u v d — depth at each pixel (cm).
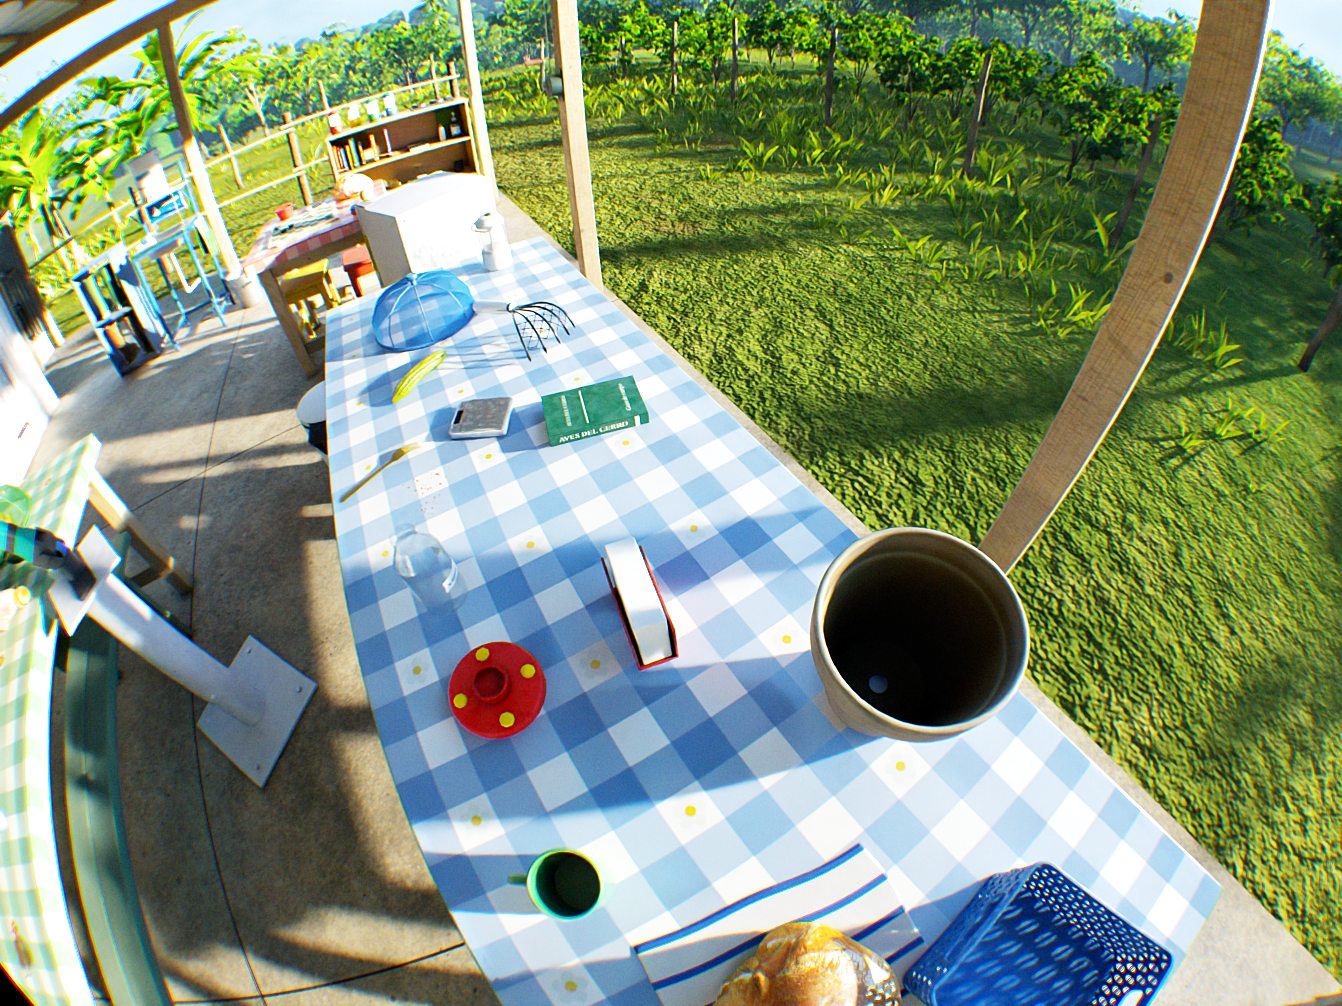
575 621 71.4
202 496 168.6
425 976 65.5
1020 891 40.6
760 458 96.4
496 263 151.6
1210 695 116.2
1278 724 99.3
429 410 104.7
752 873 46.6
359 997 54.8
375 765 106.3
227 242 281.4
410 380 107.8
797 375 241.7
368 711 117.8
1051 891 36.9
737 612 73.4
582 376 113.8
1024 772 53.1
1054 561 164.4
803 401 228.0
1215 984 40.1
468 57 325.2
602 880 39.1
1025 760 54.4
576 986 34.6
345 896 76.1
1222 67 36.1
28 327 245.7
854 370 245.6
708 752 58.1
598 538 82.5
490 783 52.8
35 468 161.1
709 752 58.1
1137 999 23.8
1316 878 48.4
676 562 79.6
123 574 93.1
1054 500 86.2
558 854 42.5
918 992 30.6
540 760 55.9
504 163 536.6
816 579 77.6
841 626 63.9
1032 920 37.3
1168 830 85.6
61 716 72.5
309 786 96.6
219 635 124.1
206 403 216.9
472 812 49.5
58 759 59.1
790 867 47.0
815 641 49.5
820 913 42.4
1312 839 60.8
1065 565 162.8
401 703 59.0
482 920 39.2
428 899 81.9
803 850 48.6
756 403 222.0
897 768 55.7
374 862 85.8
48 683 43.8
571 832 49.3
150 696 98.3
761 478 92.8
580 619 71.7
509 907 41.1
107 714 59.5
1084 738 113.6
